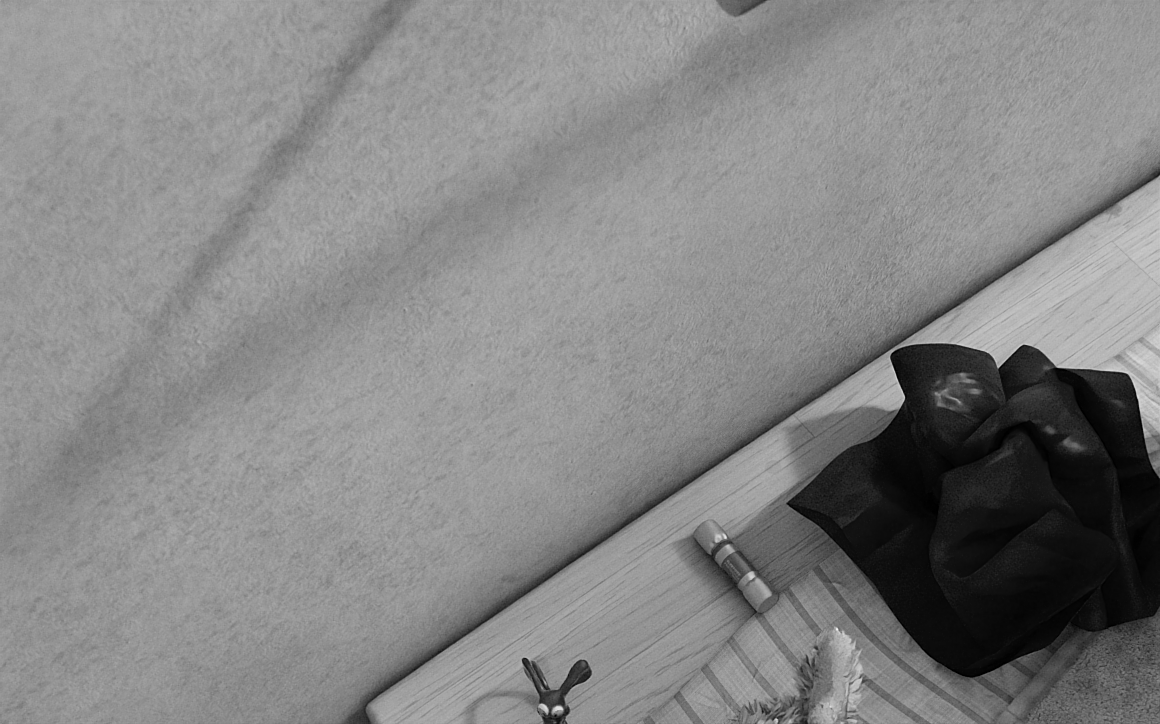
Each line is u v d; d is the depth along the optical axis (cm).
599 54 73.8
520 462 92.9
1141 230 110.4
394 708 99.4
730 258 91.1
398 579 93.7
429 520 91.5
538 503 96.8
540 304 84.2
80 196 62.0
